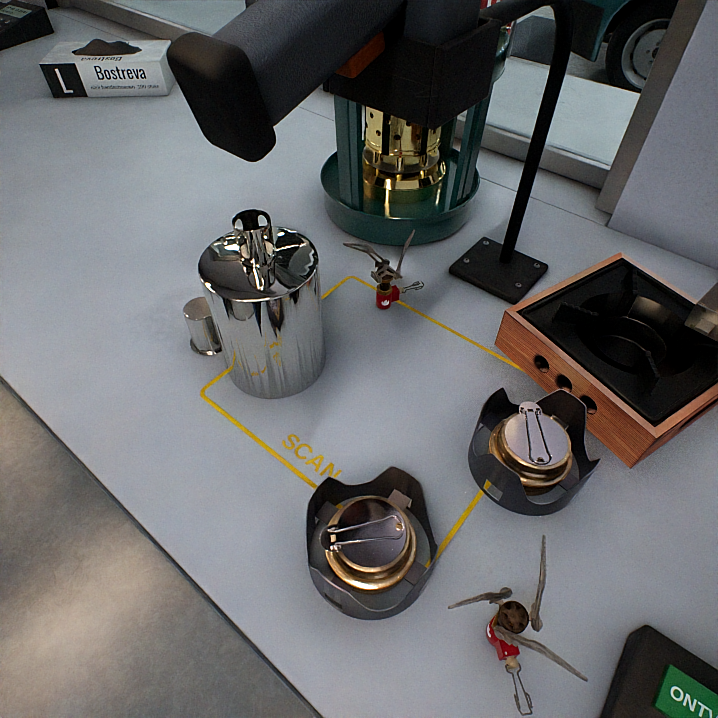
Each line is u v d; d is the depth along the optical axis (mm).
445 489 466
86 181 815
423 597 405
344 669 373
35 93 1036
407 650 381
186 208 765
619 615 397
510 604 352
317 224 739
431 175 693
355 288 648
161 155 870
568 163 809
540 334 520
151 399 532
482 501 459
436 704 359
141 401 531
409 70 273
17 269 670
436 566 421
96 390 540
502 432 453
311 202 777
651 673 346
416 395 537
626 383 483
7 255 690
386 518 398
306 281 443
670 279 661
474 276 645
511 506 446
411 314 617
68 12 1385
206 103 211
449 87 275
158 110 986
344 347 581
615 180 723
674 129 615
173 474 476
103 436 502
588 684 367
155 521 446
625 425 463
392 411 523
